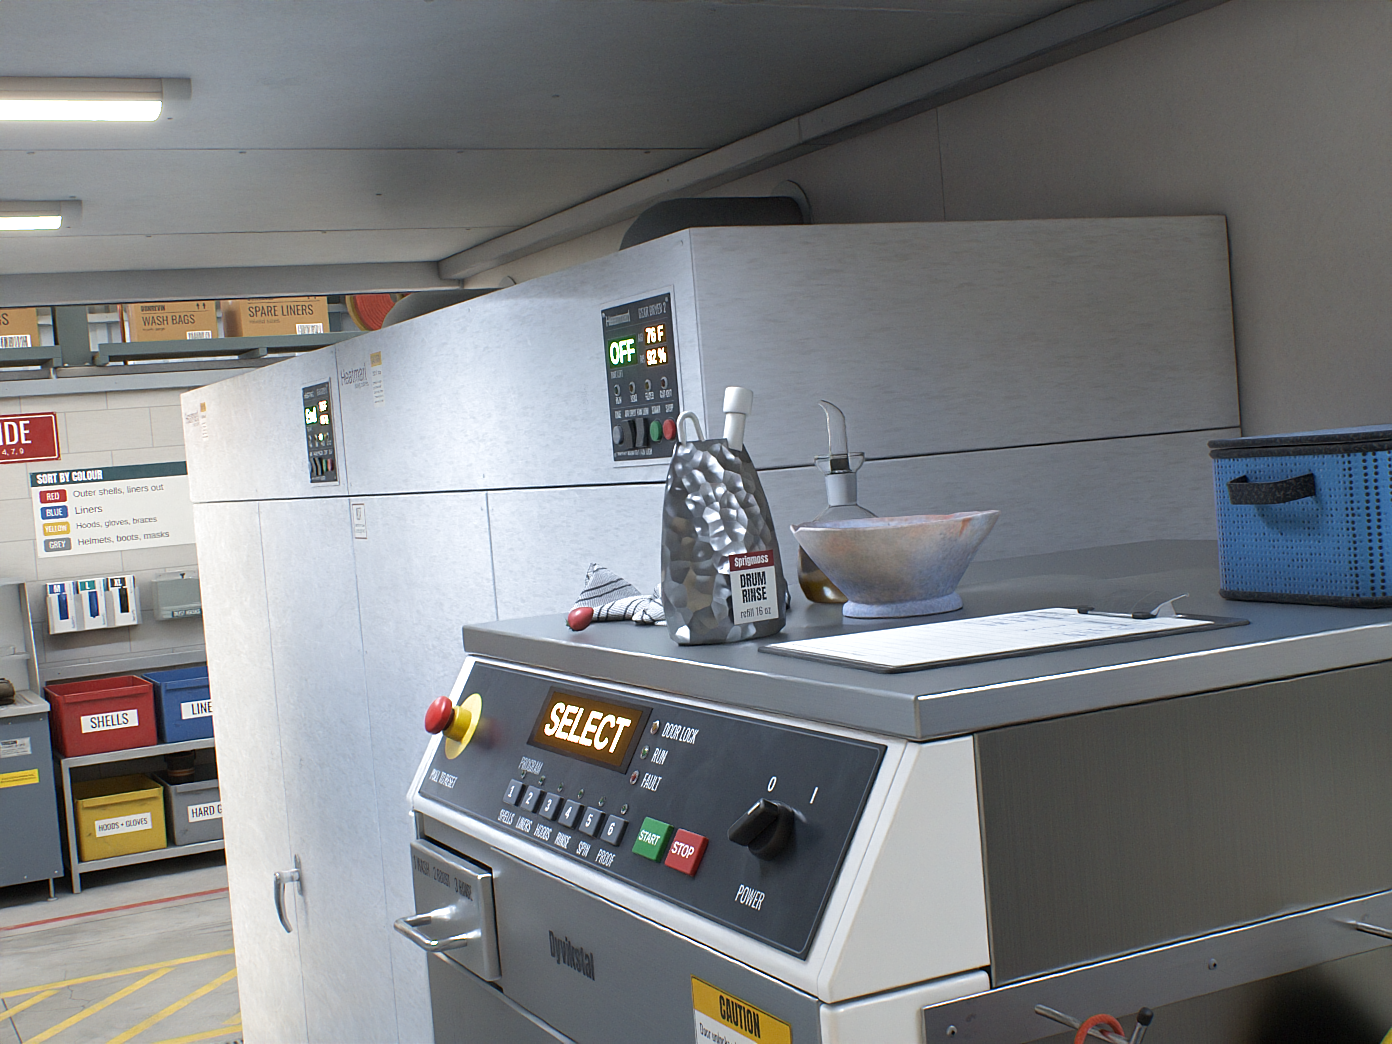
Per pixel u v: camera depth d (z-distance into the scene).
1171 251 2.489
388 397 3.301
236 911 4.995
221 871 8.624
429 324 3.056
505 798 1.697
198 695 8.678
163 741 8.691
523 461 2.725
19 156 3.185
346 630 3.707
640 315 2.302
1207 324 2.518
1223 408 2.531
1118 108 2.725
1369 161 2.310
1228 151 2.529
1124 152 2.722
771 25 2.656
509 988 1.704
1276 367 2.487
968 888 1.195
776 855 1.262
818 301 2.245
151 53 2.515
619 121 3.326
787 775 1.299
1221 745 1.292
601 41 2.669
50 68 2.554
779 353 2.221
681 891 1.355
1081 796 1.238
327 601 3.820
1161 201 2.660
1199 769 1.283
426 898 1.871
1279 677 1.312
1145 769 1.262
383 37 2.534
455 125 3.232
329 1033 4.163
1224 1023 1.294
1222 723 1.292
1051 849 1.227
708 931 1.305
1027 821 1.218
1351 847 1.347
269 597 4.291
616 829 1.477
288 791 4.303
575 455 2.543
